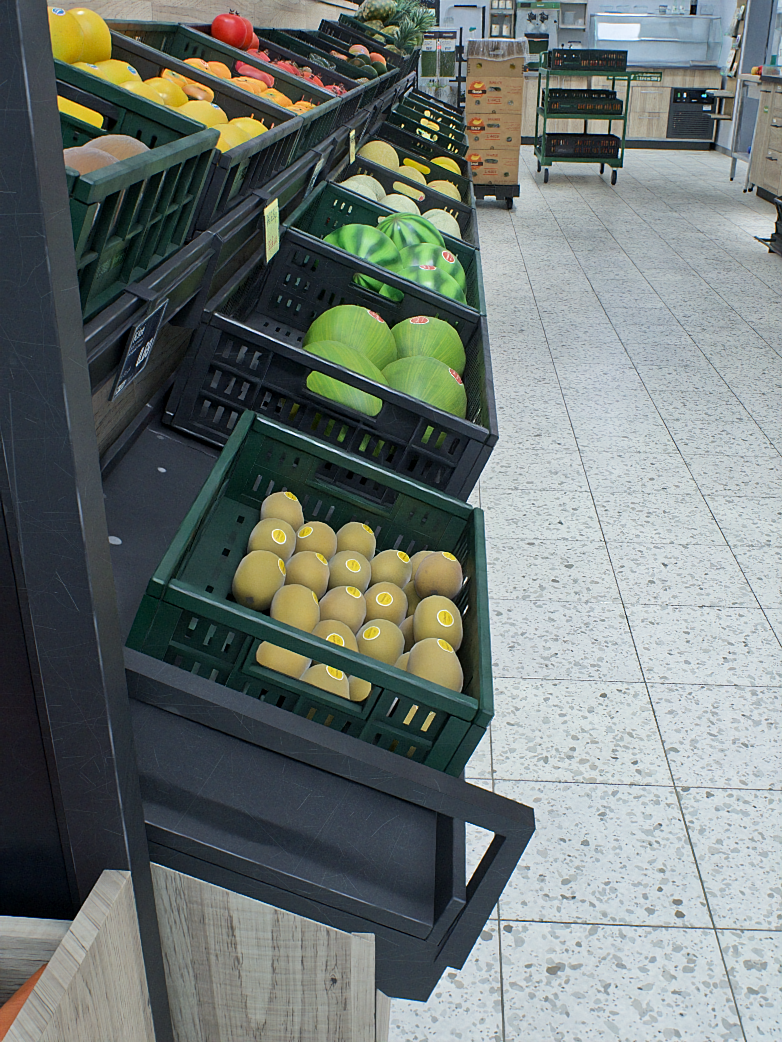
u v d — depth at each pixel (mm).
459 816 725
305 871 771
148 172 803
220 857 758
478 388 1569
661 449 3044
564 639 2081
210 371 1279
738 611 2188
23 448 557
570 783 1679
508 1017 1272
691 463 2946
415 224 2218
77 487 566
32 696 703
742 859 1523
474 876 771
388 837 840
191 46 2216
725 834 1572
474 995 1302
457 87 7100
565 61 8105
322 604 1014
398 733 855
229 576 1054
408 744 867
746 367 3816
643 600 2228
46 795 741
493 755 1743
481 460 1299
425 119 5178
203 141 962
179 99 1569
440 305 1808
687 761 1731
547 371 3736
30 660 688
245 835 777
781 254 5335
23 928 727
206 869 764
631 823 1593
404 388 1428
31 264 513
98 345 811
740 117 8696
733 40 10686
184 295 1117
